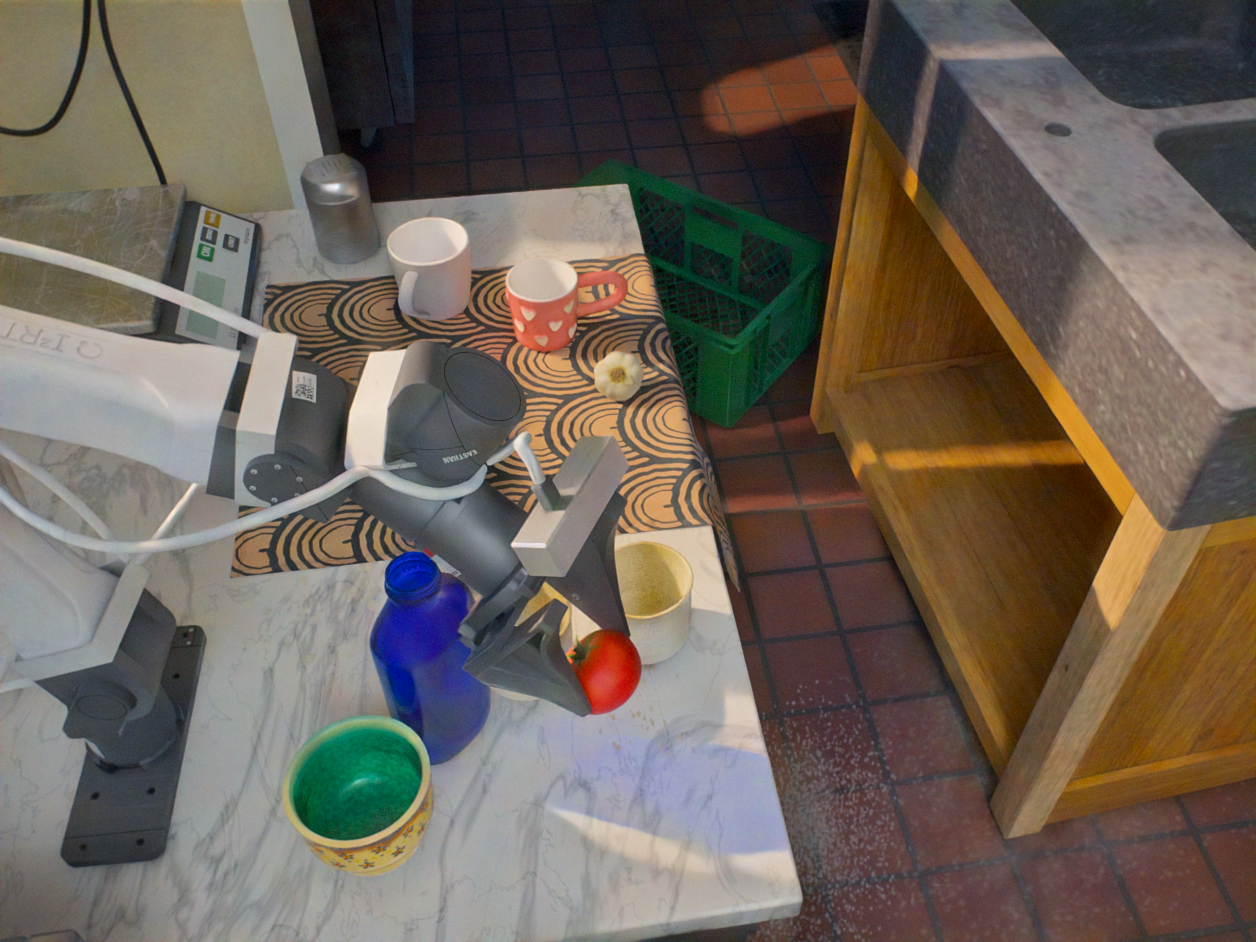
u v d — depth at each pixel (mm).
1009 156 1446
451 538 665
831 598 2129
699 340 2300
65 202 1252
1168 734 1693
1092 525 2115
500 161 3142
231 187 1479
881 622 2093
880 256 2150
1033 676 1887
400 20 2928
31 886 805
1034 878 1765
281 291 1268
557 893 807
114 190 1269
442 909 798
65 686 769
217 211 1304
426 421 623
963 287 2257
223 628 958
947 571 2037
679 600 947
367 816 827
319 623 963
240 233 1299
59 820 839
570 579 750
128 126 1399
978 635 1942
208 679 924
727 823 844
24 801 849
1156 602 1365
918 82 1671
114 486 1066
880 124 1844
